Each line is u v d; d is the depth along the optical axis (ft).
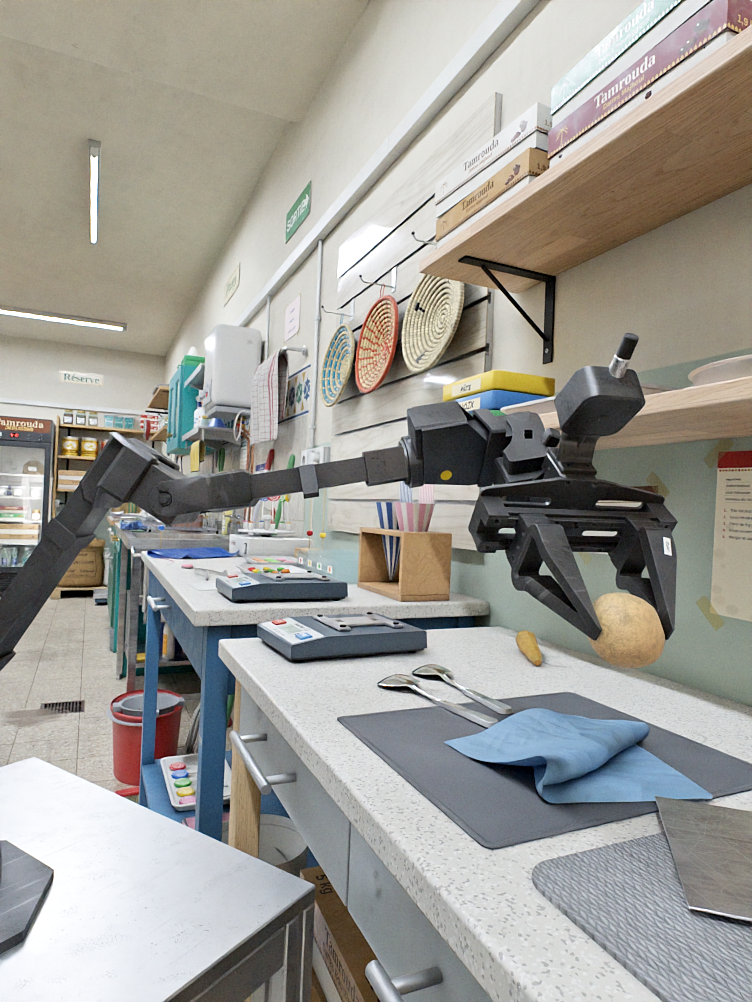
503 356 4.171
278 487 1.719
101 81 8.618
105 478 1.594
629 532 1.495
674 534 2.896
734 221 2.686
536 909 1.159
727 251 2.710
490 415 1.775
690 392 2.001
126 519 15.645
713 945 1.065
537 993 0.958
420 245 5.192
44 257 15.132
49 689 11.463
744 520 2.579
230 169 10.760
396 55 5.942
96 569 21.948
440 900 1.206
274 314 9.689
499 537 1.498
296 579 3.980
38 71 8.465
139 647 11.973
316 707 2.261
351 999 2.547
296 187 8.873
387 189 6.000
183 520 1.739
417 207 5.271
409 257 5.450
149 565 6.029
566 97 2.677
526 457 1.630
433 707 2.300
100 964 1.566
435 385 4.863
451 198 3.494
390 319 5.492
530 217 2.992
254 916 1.772
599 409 1.408
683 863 1.279
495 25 4.212
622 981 0.988
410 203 5.395
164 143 10.059
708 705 2.486
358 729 2.041
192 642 3.957
